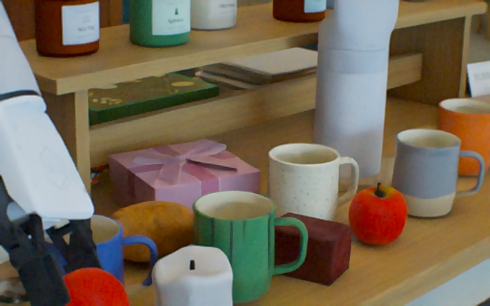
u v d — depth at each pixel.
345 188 1.234
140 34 1.159
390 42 1.689
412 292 1.005
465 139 1.281
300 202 1.064
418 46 1.648
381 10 1.183
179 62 1.119
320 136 1.250
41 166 0.737
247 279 0.917
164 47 1.161
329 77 1.215
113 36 1.220
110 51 1.134
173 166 1.115
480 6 1.573
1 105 0.733
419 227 1.130
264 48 1.218
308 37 1.275
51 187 0.736
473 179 1.296
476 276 1.242
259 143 1.425
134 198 1.119
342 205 1.193
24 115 0.753
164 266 0.846
